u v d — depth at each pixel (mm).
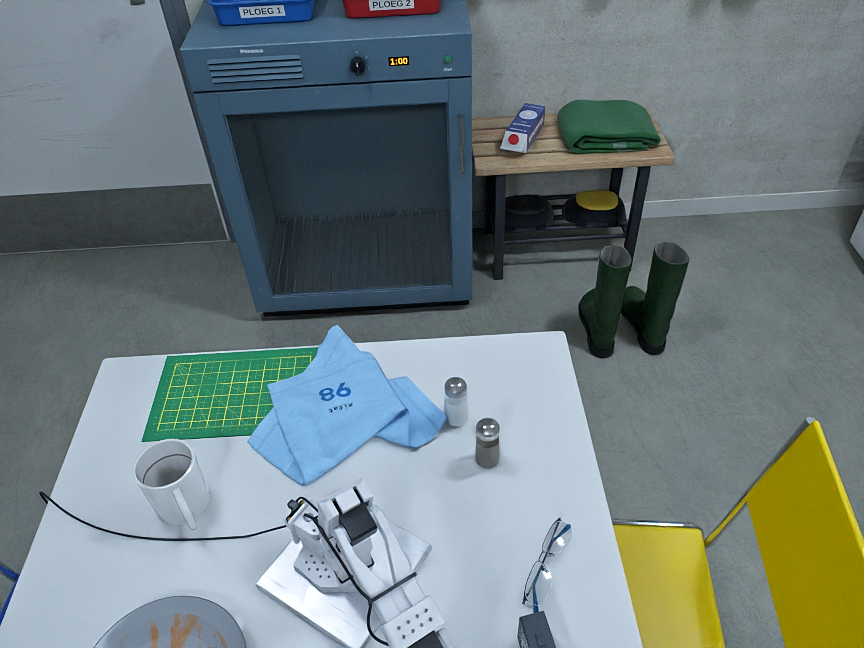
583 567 943
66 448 2039
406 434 1080
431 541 978
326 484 1049
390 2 1787
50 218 2580
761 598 1655
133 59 2196
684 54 2273
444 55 1766
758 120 2447
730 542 1756
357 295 2297
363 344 1249
